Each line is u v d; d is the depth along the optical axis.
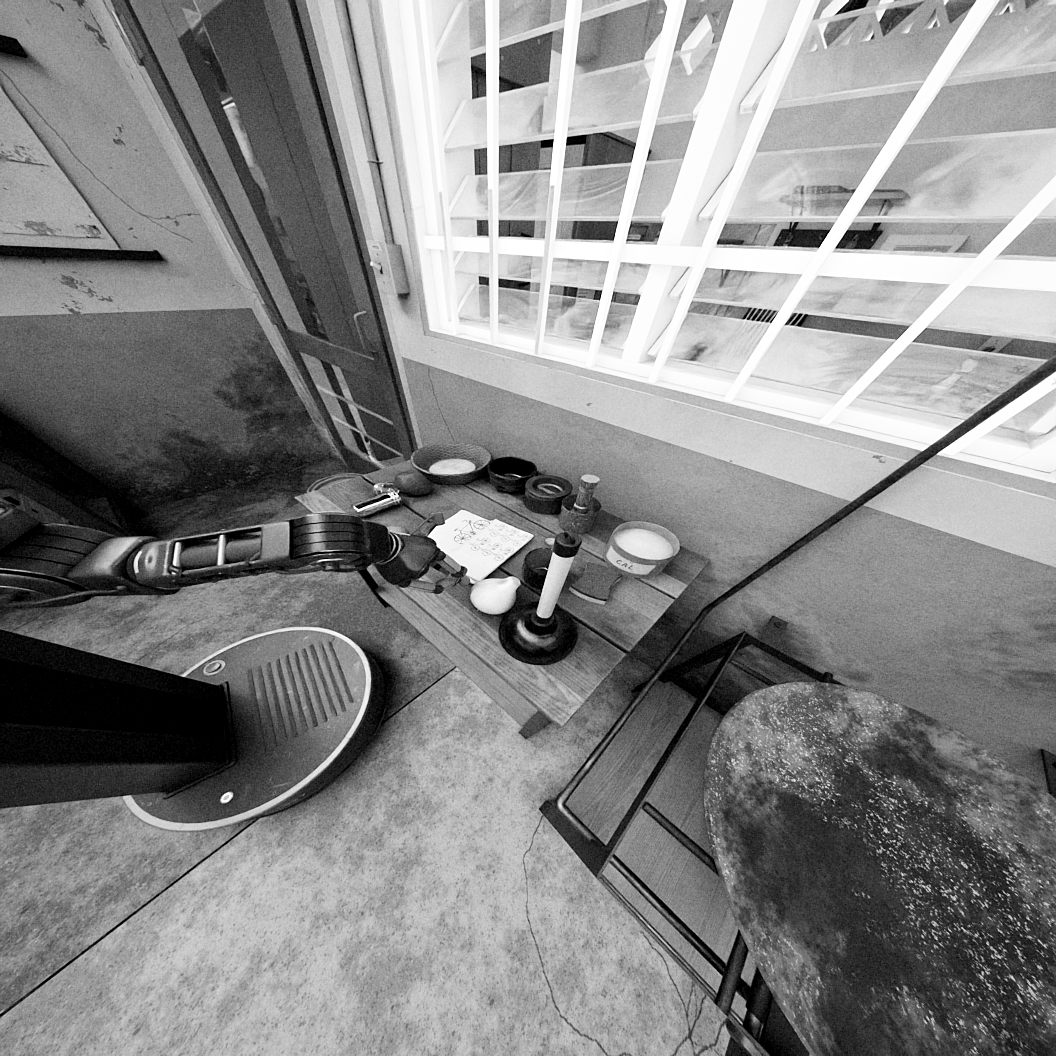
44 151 0.983
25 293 1.118
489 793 0.903
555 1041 0.623
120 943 0.682
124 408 1.450
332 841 0.814
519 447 0.899
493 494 0.854
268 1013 0.629
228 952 0.680
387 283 0.768
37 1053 0.587
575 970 0.686
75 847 0.783
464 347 0.795
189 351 1.470
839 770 0.446
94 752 0.506
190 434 1.664
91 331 1.259
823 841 0.389
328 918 0.721
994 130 1.269
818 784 0.433
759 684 0.874
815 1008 0.295
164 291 1.314
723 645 0.686
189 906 0.724
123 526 1.420
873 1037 0.289
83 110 0.990
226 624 1.252
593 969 0.688
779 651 0.617
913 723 0.487
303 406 1.932
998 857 0.387
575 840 0.510
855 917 0.345
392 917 0.727
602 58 1.788
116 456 1.533
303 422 1.989
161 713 0.655
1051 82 1.161
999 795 0.430
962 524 0.422
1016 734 0.539
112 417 1.443
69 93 0.962
